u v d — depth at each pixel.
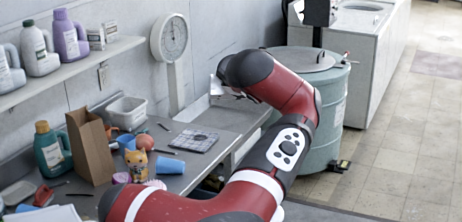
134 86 2.299
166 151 1.867
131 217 0.628
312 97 0.894
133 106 2.141
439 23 6.907
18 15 1.551
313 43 3.353
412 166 3.229
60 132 1.704
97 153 1.613
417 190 2.955
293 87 0.897
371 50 3.377
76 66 1.644
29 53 1.501
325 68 2.815
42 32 1.543
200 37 2.786
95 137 1.586
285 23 3.802
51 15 1.700
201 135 1.982
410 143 3.533
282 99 0.901
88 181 1.669
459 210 2.715
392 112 4.043
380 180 3.090
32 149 1.725
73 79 1.895
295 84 0.900
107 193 0.657
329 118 2.885
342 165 3.027
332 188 3.032
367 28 3.439
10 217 1.344
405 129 3.746
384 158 3.348
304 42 3.591
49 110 1.803
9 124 1.622
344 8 4.131
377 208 2.807
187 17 2.604
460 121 3.844
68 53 1.654
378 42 3.344
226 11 3.016
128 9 2.120
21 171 1.688
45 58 1.538
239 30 3.255
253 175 0.701
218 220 0.611
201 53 2.839
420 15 7.346
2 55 1.372
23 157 1.687
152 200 0.641
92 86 2.015
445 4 8.256
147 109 2.445
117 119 2.009
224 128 2.448
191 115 2.541
